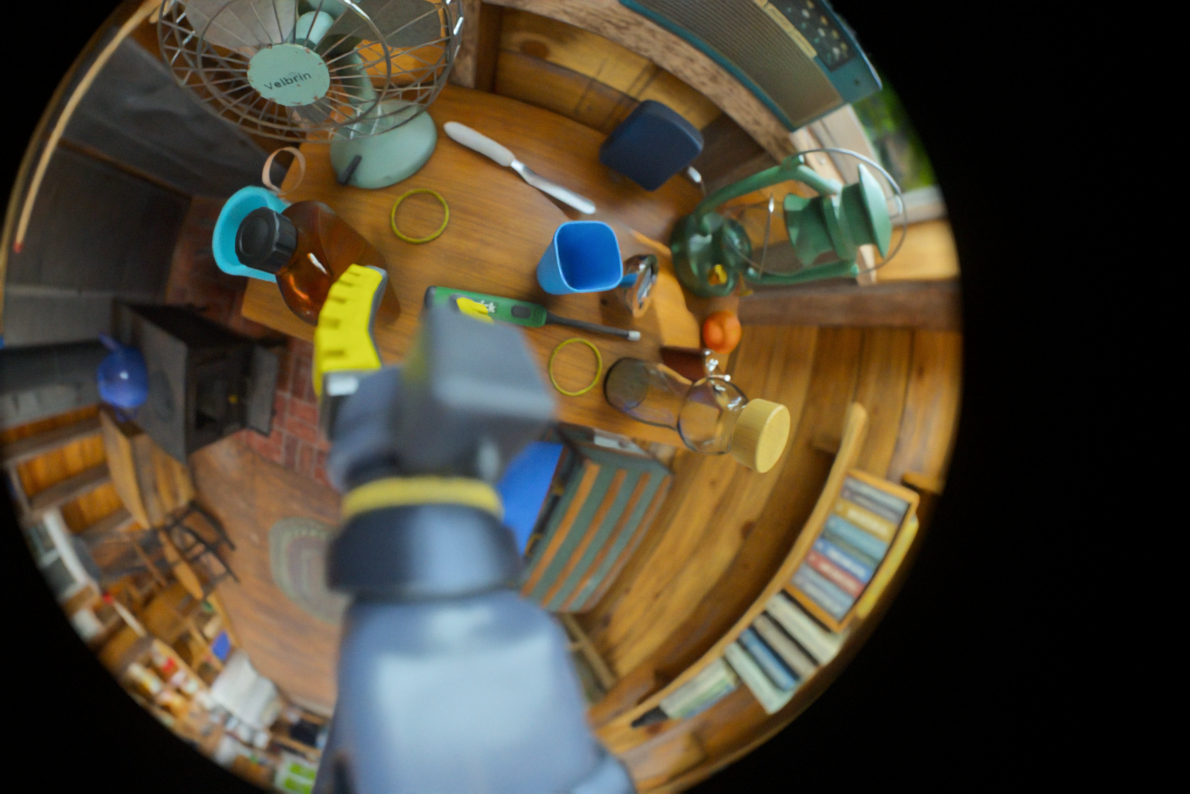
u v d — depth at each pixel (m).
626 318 0.327
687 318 0.331
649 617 0.607
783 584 0.210
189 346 0.592
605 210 0.317
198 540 1.168
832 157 0.132
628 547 0.820
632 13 0.116
